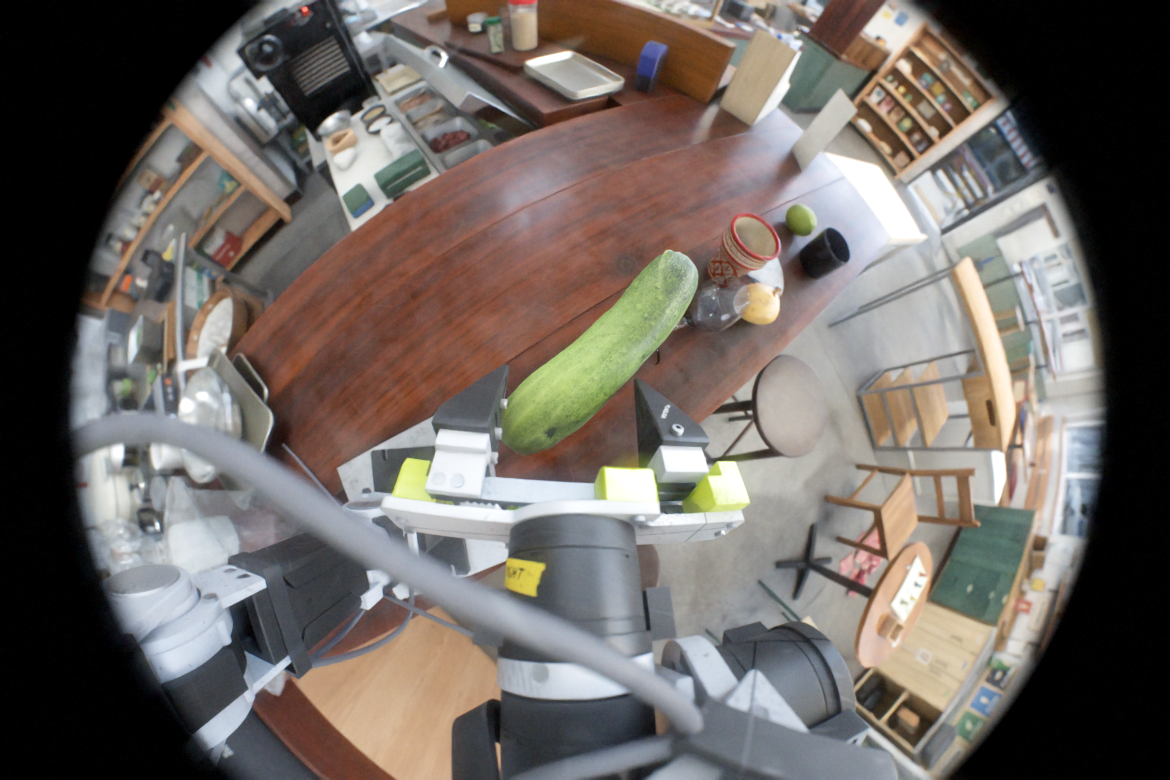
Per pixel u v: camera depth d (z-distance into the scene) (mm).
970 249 1805
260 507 326
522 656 68
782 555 1467
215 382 278
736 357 423
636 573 96
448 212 410
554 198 428
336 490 349
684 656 74
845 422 1602
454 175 419
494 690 1079
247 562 86
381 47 802
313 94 470
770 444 732
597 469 388
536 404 163
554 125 450
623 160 450
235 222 1111
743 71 387
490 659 1258
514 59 454
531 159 435
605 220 430
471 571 346
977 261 1728
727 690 54
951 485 1281
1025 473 1053
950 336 1917
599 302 413
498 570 1336
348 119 527
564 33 466
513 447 170
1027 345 1167
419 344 384
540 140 442
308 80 409
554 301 407
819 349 1637
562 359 170
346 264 386
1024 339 1470
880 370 1692
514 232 415
